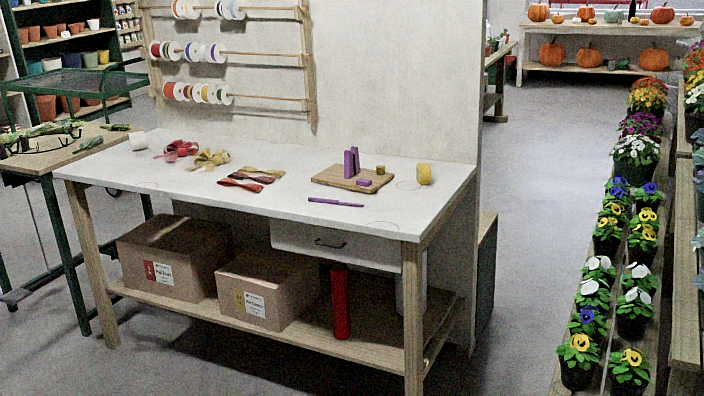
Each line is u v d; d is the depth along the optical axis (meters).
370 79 2.376
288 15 2.418
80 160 2.592
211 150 2.628
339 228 1.933
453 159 2.346
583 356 1.799
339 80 2.439
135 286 2.705
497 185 4.405
